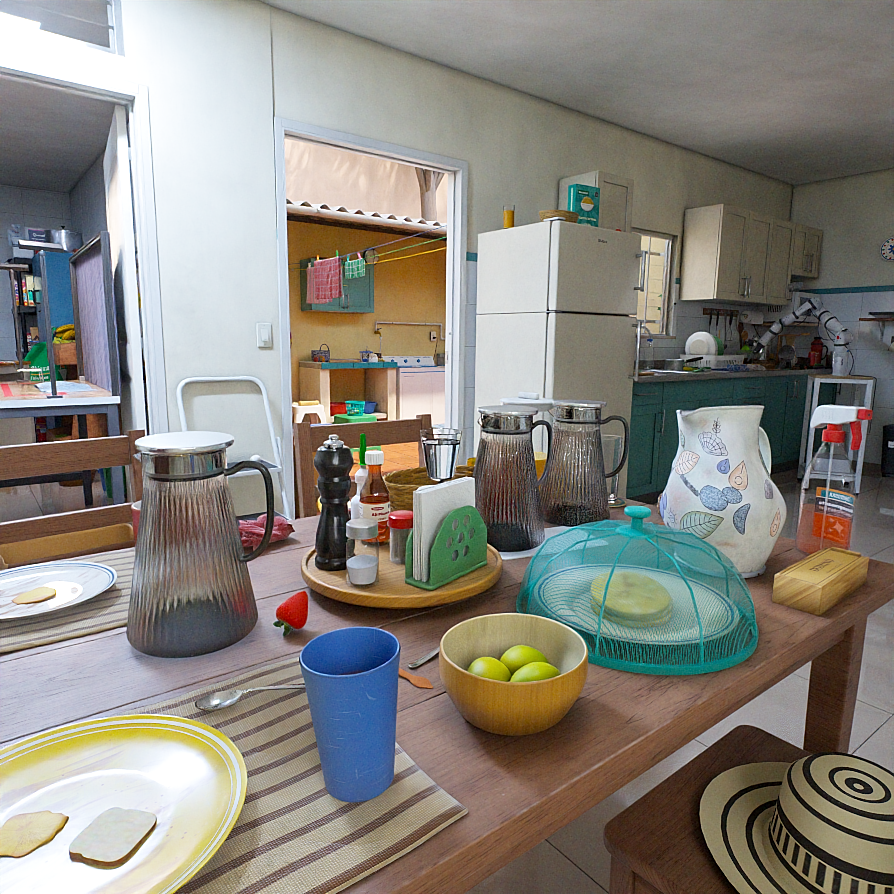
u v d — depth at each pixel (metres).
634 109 4.104
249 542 1.082
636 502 1.436
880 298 5.534
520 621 0.679
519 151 3.900
